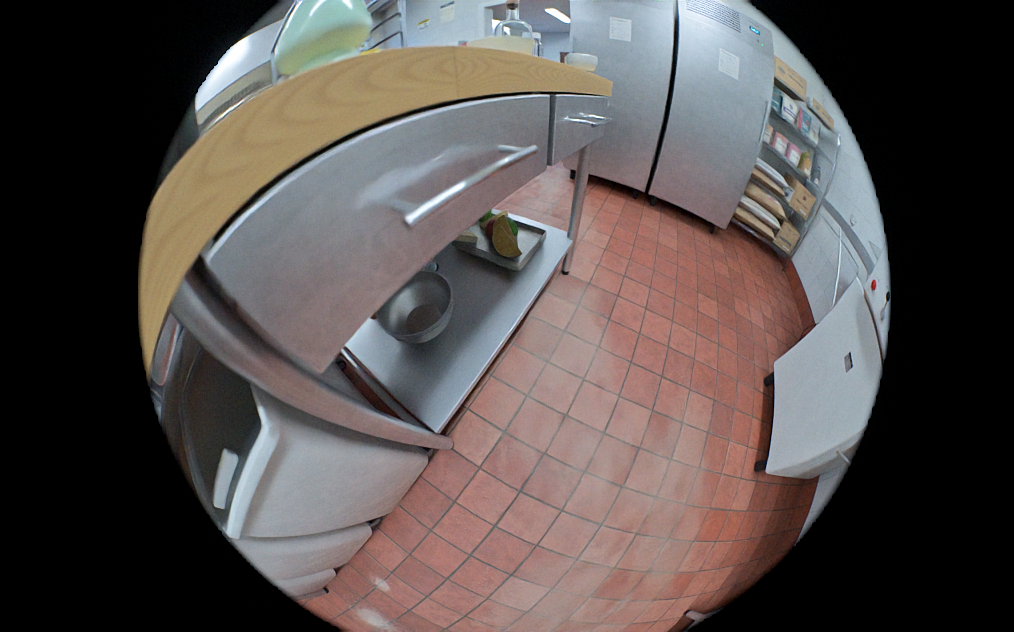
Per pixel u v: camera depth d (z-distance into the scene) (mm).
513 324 727
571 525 488
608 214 1554
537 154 317
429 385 601
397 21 1446
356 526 334
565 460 645
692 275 1170
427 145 156
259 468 83
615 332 955
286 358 149
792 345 763
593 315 1015
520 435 710
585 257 1256
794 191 788
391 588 240
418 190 173
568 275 1173
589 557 391
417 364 641
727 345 859
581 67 407
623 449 648
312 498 161
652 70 838
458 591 293
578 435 699
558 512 525
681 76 749
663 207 1692
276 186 73
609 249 1304
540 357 899
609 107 1227
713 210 1282
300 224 97
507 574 364
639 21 562
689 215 1644
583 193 813
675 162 1245
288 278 101
